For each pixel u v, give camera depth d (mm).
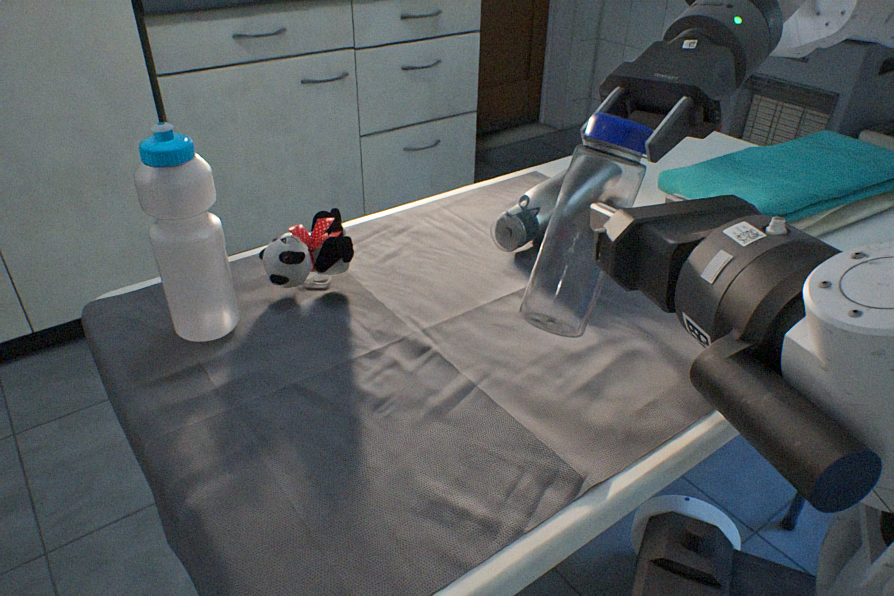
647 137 554
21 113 1557
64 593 1283
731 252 372
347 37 2020
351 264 888
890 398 276
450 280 861
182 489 568
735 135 2491
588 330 774
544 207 915
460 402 668
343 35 2010
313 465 596
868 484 286
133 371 694
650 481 597
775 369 344
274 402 664
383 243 940
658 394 683
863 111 2208
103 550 1363
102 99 1645
